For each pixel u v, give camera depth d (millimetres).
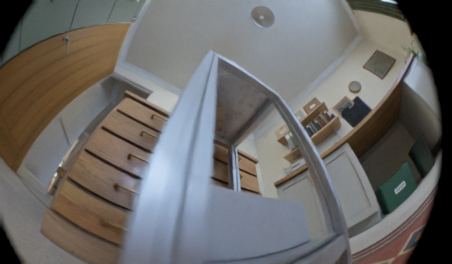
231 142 783
